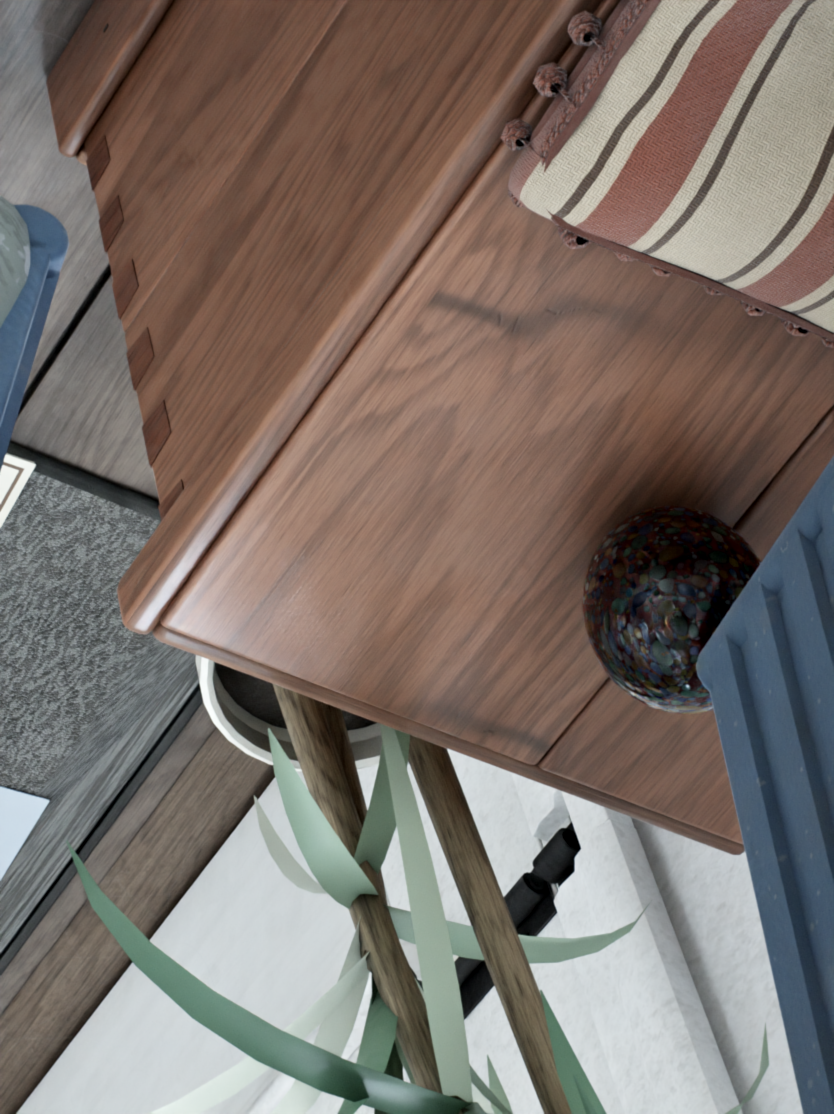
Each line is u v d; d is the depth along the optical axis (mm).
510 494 1085
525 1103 1412
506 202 1001
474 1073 1079
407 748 1214
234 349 1143
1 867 1776
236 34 1264
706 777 1204
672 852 1378
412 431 1056
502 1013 1458
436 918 1099
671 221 962
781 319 1038
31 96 1449
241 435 1059
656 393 1068
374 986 1131
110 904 1010
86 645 1678
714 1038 1300
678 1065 1283
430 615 1115
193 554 1076
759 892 161
